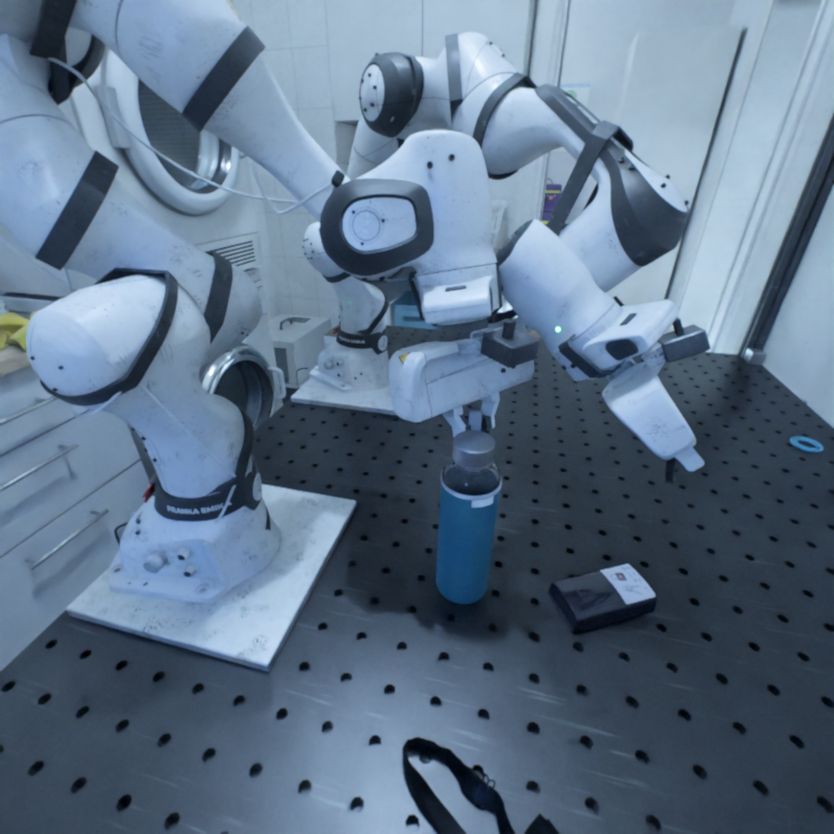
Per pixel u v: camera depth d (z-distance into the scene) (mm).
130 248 437
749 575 605
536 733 446
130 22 360
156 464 498
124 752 421
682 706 457
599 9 3281
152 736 433
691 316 3288
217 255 498
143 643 518
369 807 385
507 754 420
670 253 3453
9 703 459
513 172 630
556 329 477
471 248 433
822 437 915
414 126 663
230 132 445
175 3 356
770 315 1216
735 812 381
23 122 374
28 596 1141
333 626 538
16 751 421
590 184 3833
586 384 1138
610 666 495
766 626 537
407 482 784
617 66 3407
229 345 499
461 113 572
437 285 445
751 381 1155
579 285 457
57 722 443
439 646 516
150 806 385
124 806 394
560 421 972
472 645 517
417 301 477
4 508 1057
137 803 387
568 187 506
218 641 505
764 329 1237
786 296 1189
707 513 714
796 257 1137
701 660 500
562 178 3872
